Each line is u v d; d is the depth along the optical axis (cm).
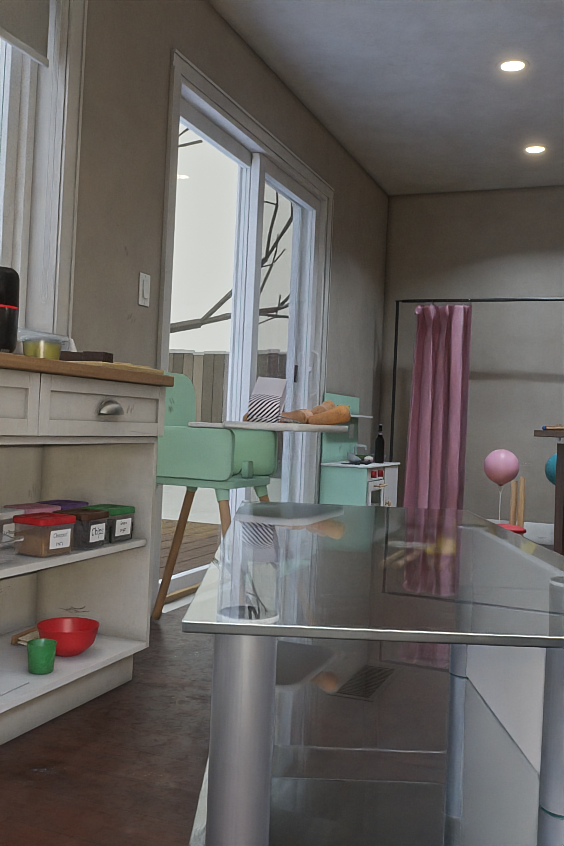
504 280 576.4
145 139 296.1
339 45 369.8
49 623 220.6
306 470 473.9
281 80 410.7
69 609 240.5
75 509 216.6
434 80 402.6
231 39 357.1
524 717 98.0
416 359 570.1
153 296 305.7
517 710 100.9
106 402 204.3
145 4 292.3
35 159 255.3
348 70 395.7
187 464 248.2
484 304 581.1
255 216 396.5
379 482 494.2
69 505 225.6
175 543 290.3
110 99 274.9
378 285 591.2
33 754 179.4
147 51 294.9
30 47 243.1
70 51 252.3
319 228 480.5
